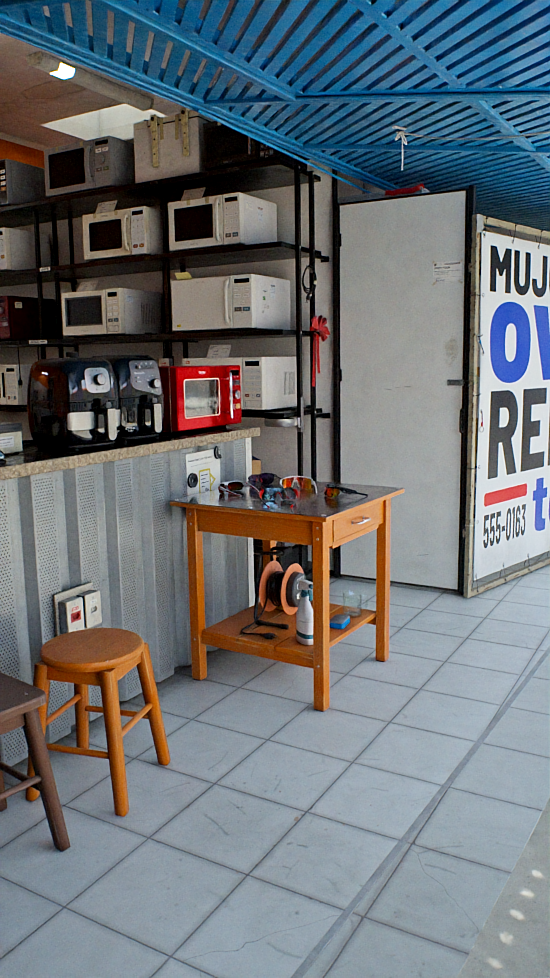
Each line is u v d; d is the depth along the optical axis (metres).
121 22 2.187
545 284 4.408
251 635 3.037
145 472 2.937
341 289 4.320
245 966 1.624
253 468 4.422
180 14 2.158
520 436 4.377
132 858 1.997
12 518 2.418
